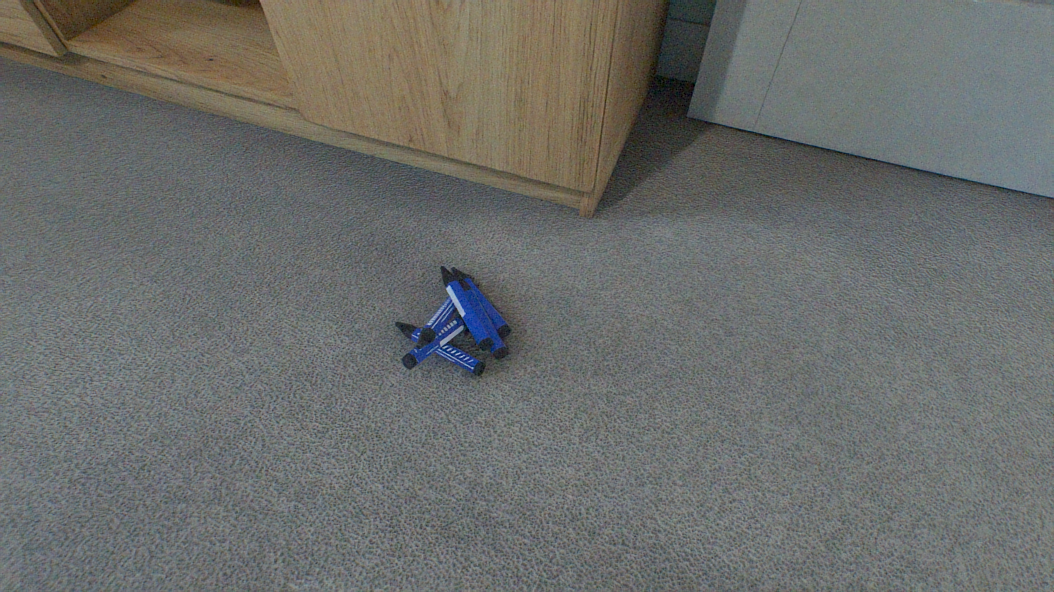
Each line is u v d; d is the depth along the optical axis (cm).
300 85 76.8
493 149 73.8
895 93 79.7
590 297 71.8
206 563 52.6
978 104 77.3
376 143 84.8
